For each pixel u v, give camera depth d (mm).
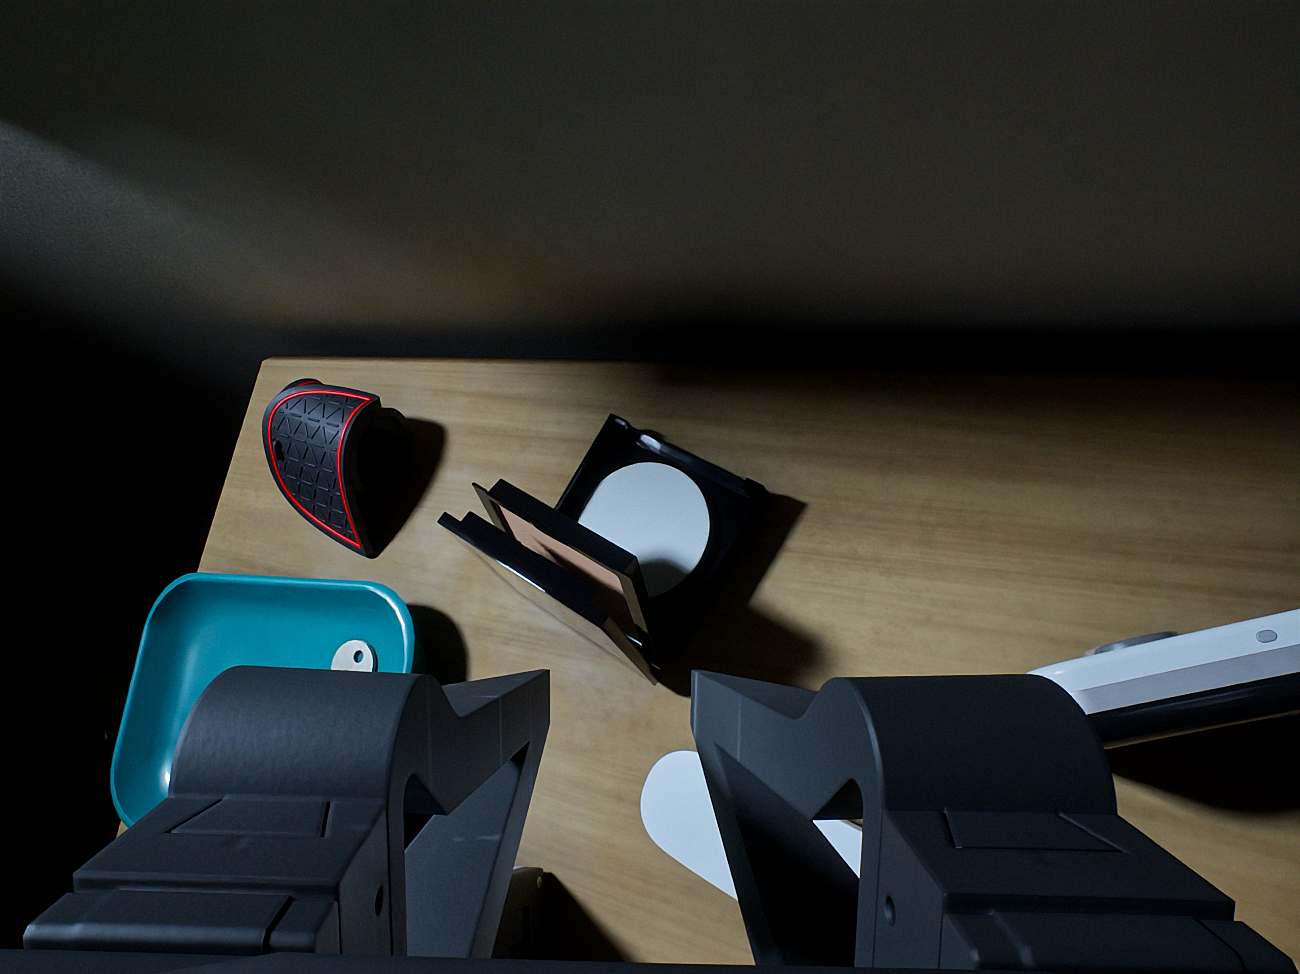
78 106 281
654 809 274
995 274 262
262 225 341
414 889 101
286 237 347
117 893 54
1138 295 256
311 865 57
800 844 106
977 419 283
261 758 68
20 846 1609
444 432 385
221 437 817
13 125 304
